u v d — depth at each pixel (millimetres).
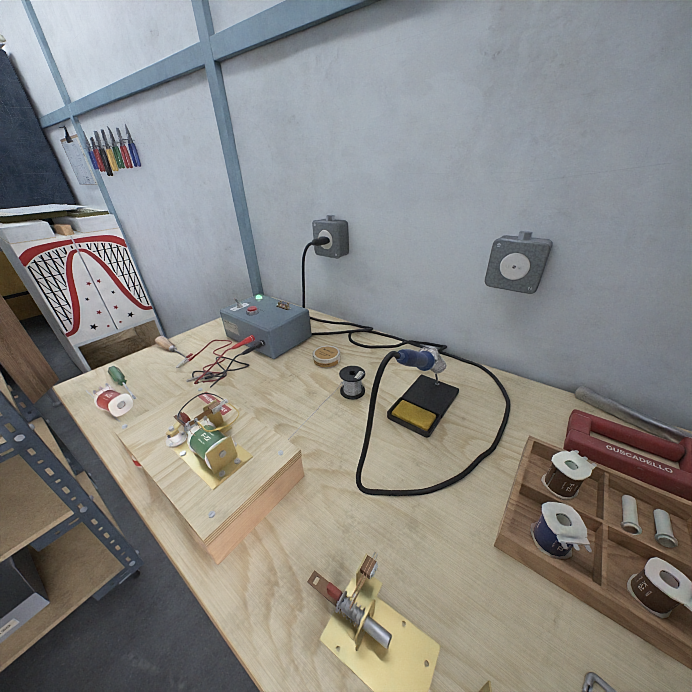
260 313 701
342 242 740
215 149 916
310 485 411
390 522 366
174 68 846
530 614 288
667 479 378
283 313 696
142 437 420
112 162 1357
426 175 577
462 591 305
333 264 824
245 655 270
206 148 939
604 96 398
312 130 685
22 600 877
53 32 1207
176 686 829
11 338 1596
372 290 780
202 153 962
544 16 400
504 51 438
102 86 1157
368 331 775
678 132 374
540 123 447
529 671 256
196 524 315
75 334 1609
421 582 313
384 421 509
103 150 1356
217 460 359
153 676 847
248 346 716
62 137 1637
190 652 887
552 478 383
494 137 488
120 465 449
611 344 513
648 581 279
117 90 1071
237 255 1093
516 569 320
